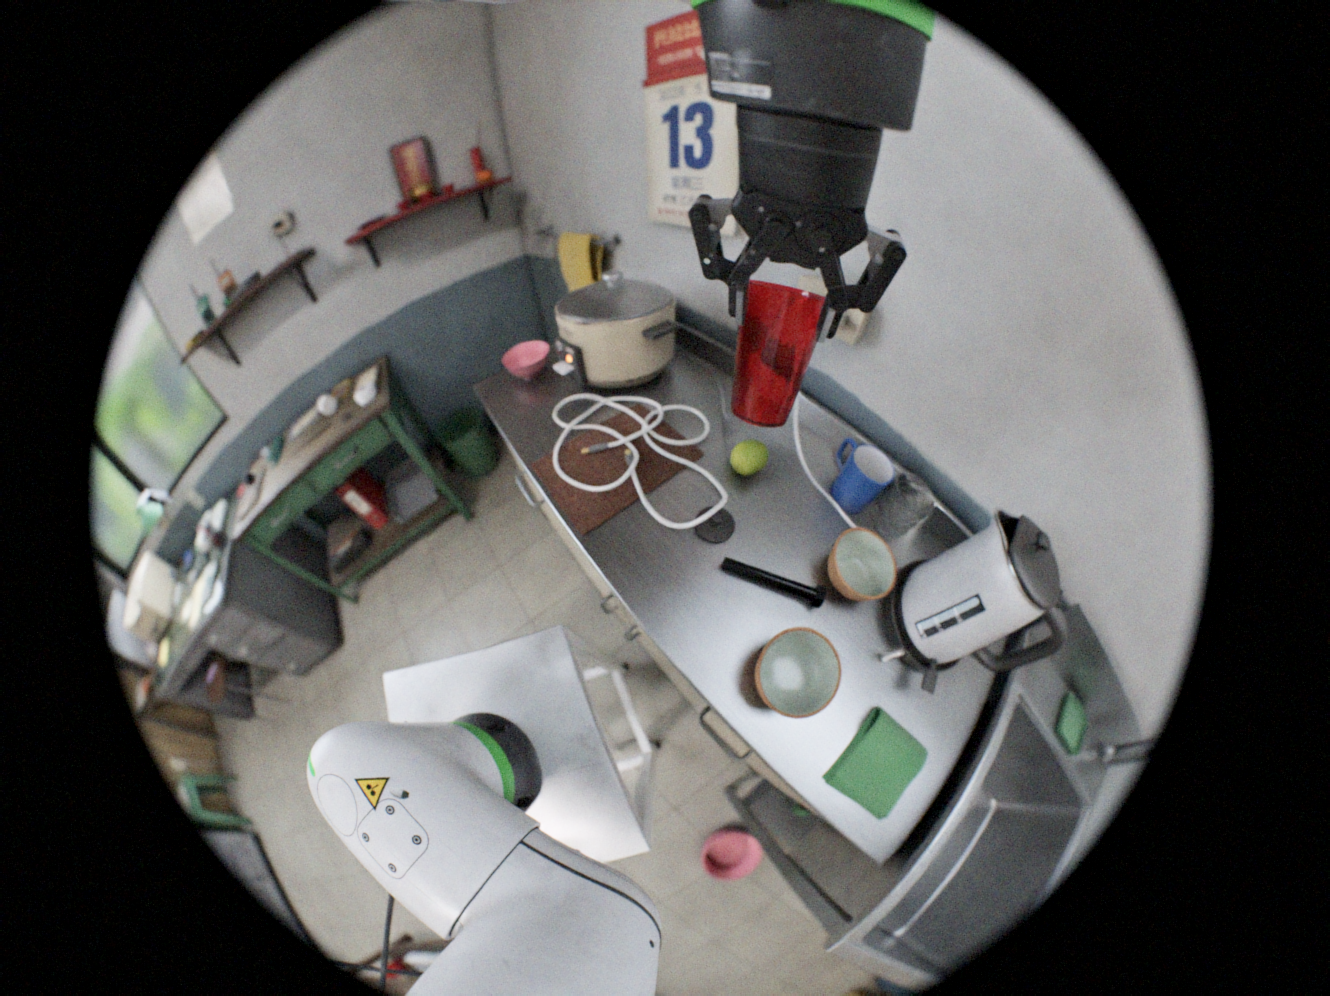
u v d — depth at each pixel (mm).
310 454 704
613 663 815
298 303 597
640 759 735
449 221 832
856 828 211
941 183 162
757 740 301
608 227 697
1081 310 101
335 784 92
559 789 284
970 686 285
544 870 110
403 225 718
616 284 528
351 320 820
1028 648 191
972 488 361
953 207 173
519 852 117
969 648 245
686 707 983
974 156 101
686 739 917
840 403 520
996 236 151
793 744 293
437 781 140
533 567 1297
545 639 397
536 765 291
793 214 126
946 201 175
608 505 487
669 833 714
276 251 397
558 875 109
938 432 379
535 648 390
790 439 564
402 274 858
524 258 1170
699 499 494
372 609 1151
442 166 635
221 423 531
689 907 518
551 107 462
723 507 485
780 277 460
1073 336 127
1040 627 251
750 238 154
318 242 513
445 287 1030
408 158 511
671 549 448
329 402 789
